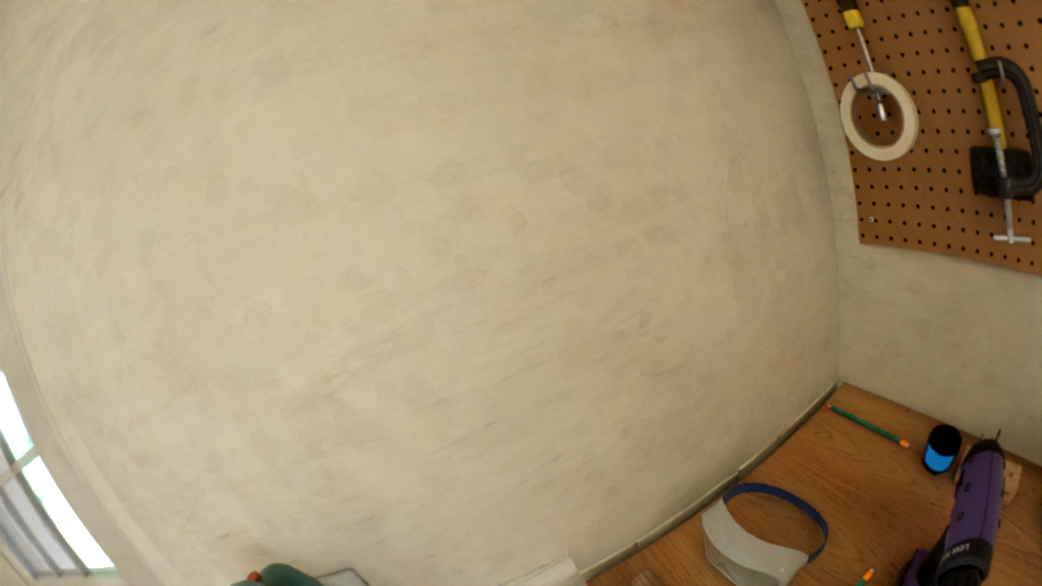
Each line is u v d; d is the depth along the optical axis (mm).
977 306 252
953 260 283
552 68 312
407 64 275
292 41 238
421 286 316
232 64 224
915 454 329
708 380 441
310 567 327
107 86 168
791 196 437
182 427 262
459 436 352
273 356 285
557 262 349
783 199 432
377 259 300
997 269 205
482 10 282
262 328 278
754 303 444
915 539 224
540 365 363
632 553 464
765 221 426
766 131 404
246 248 263
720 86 371
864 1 233
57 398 188
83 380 208
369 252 297
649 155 358
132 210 215
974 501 102
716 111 375
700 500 486
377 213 293
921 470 300
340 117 268
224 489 284
